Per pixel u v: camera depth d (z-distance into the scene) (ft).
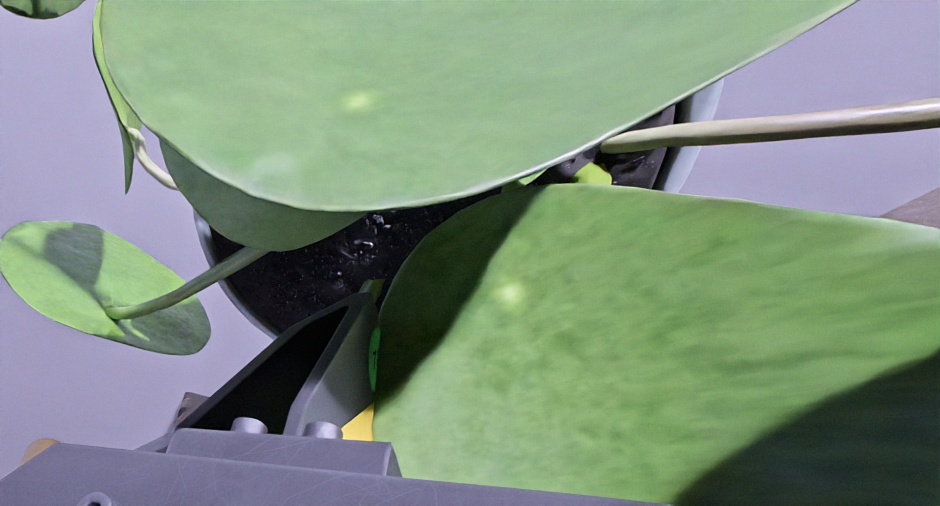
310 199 0.238
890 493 0.256
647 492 0.286
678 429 0.286
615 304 0.309
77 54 1.185
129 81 0.287
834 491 0.261
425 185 0.224
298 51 0.302
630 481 0.291
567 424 0.313
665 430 0.288
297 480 0.185
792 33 0.206
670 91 0.207
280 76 0.287
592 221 0.320
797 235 0.278
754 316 0.280
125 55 0.296
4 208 1.548
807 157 0.941
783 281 0.278
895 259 0.267
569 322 0.322
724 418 0.278
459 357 0.355
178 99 0.279
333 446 0.198
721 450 0.277
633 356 0.301
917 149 0.931
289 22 0.318
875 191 0.961
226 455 0.217
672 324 0.293
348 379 0.334
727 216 0.290
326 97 0.274
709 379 0.283
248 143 0.258
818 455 0.264
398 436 0.360
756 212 0.285
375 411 0.371
